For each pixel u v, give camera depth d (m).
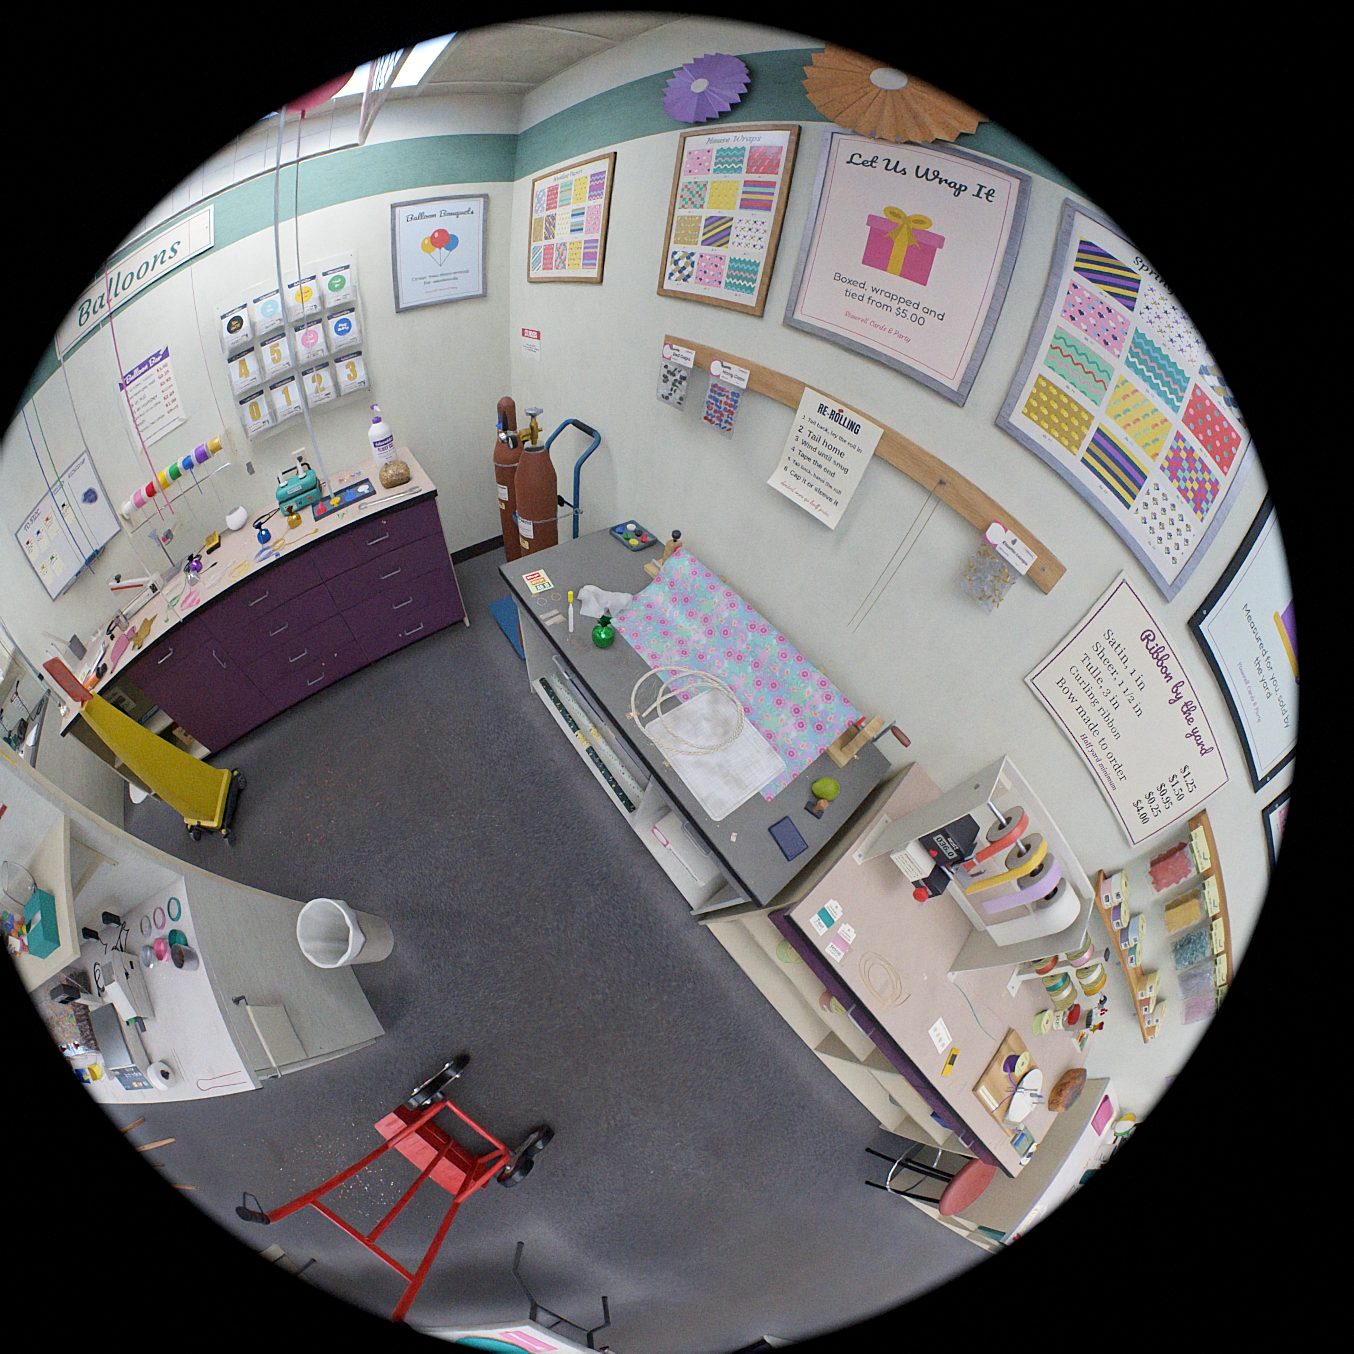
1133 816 0.374
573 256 0.966
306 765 1.644
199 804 1.168
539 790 1.739
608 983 1.314
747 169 0.389
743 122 0.260
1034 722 0.609
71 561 0.558
